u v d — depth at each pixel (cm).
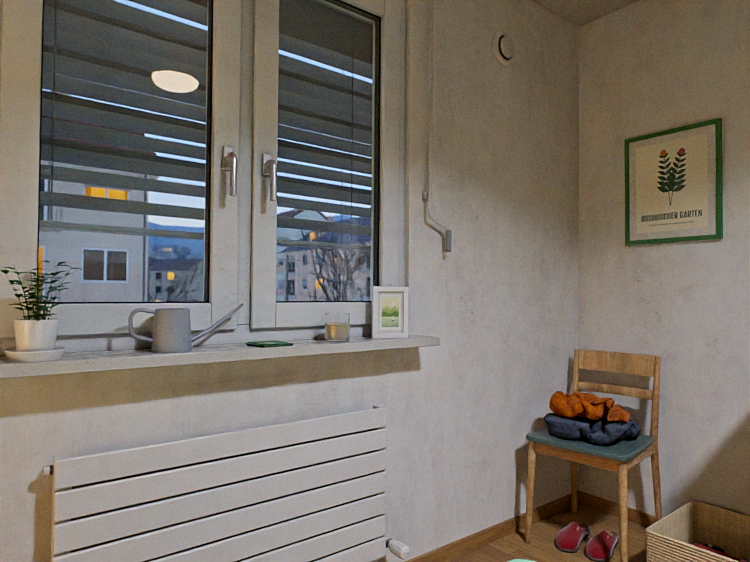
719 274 215.7
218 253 150.7
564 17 259.5
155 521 132.1
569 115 262.5
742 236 209.5
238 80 155.0
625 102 248.5
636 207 241.9
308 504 159.4
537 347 244.0
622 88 249.8
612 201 252.7
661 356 233.3
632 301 244.1
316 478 161.2
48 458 124.5
